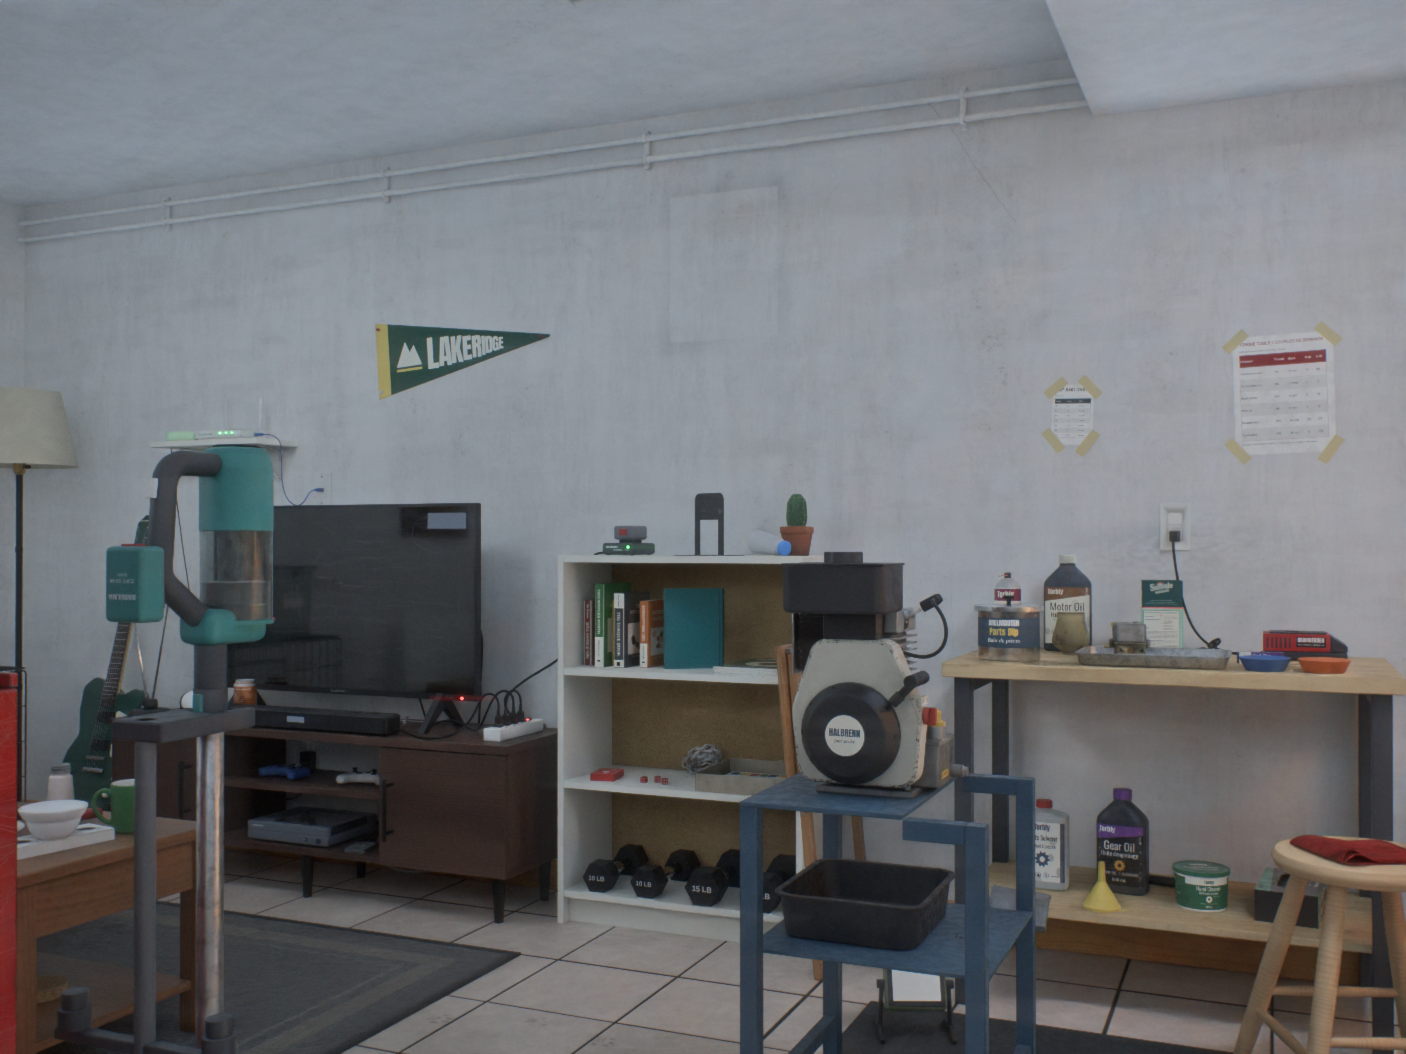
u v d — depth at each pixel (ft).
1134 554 10.519
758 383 11.812
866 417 11.410
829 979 8.103
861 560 6.914
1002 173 10.957
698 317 12.051
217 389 14.327
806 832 9.998
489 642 12.922
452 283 13.122
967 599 11.050
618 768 12.112
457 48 10.538
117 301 14.922
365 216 13.552
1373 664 9.260
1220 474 10.268
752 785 10.812
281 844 12.353
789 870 11.349
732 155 11.927
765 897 10.735
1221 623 10.258
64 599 15.222
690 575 12.008
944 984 8.781
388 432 13.420
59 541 15.260
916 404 11.235
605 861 11.494
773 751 11.676
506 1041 8.751
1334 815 9.932
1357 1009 9.345
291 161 13.657
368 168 13.541
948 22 10.014
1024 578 10.863
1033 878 7.638
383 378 13.440
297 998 9.520
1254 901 9.057
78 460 15.148
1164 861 10.413
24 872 7.628
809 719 6.945
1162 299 10.447
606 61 10.823
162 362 14.646
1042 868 9.855
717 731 11.892
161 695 14.620
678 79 11.244
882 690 6.902
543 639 12.679
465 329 13.048
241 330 14.198
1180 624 9.833
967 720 9.440
